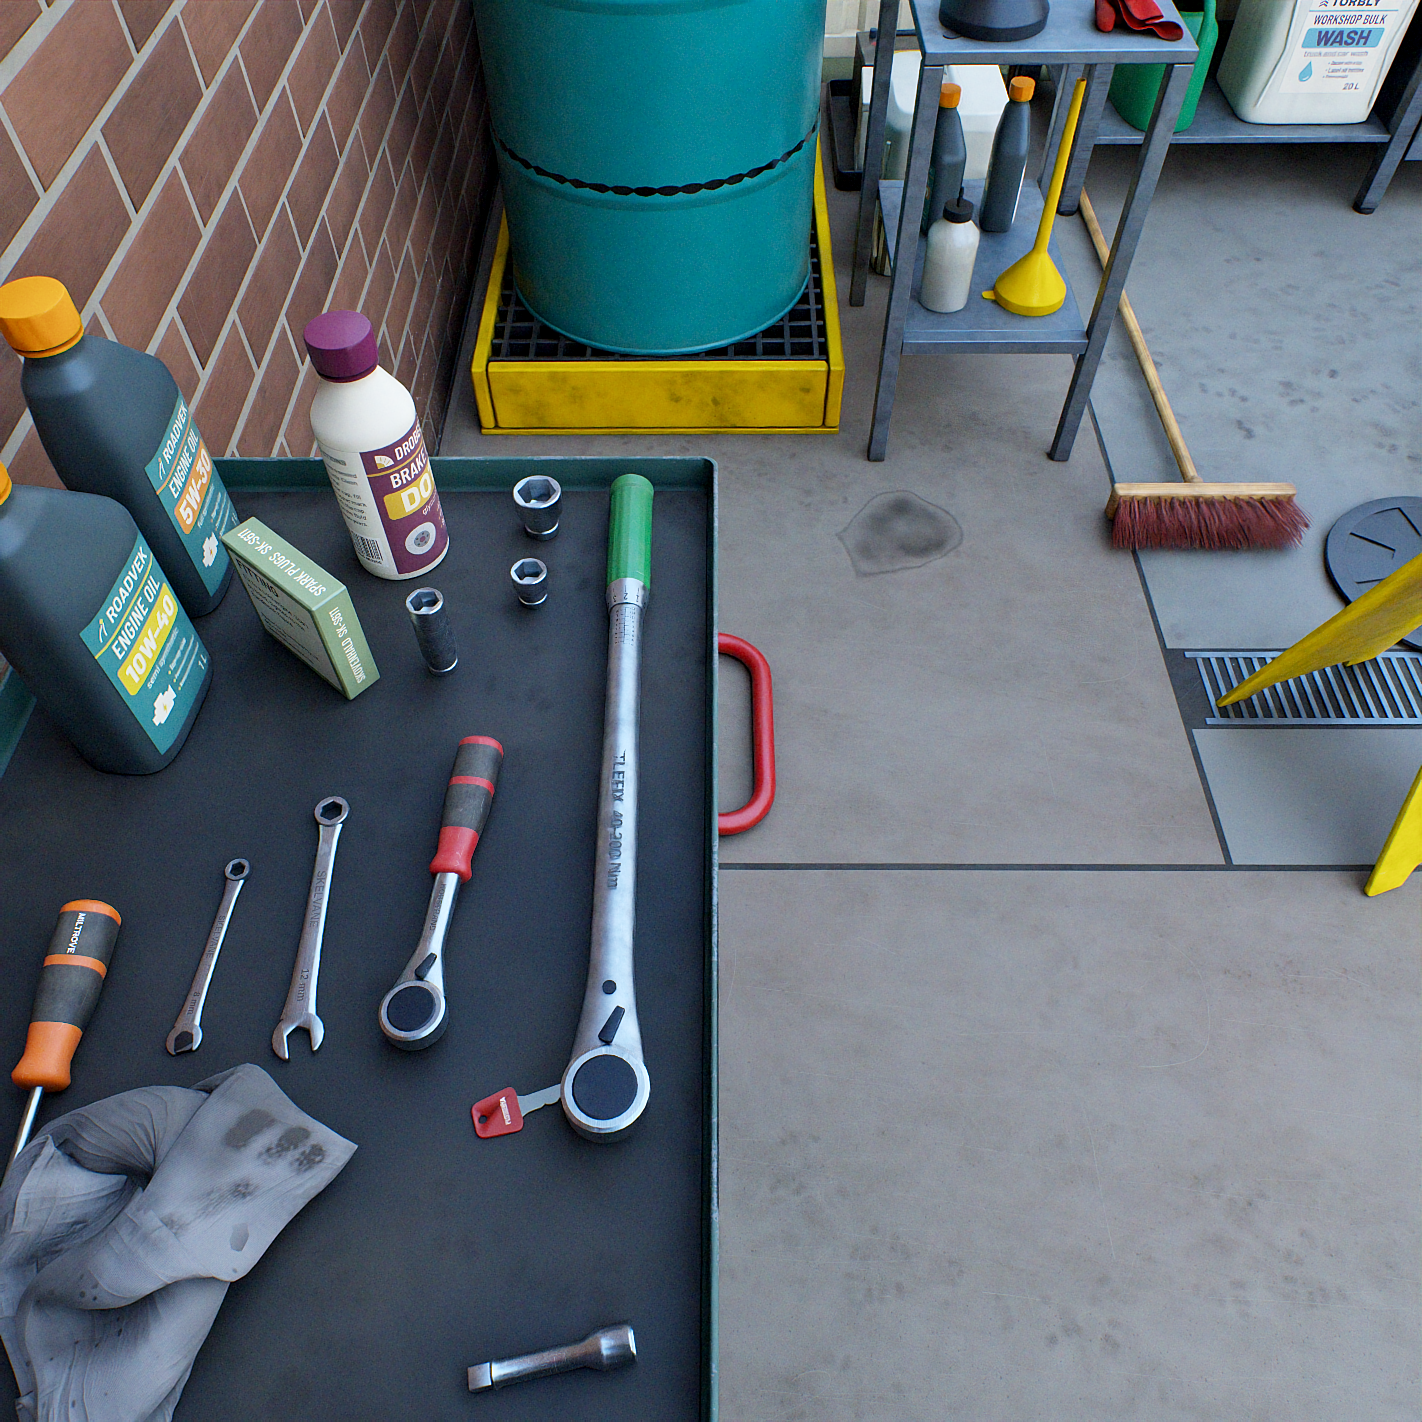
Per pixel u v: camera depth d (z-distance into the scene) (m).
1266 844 1.620
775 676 1.813
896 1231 1.319
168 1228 0.508
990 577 1.936
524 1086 0.597
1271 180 2.691
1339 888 1.577
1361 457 2.106
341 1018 0.621
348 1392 0.515
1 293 0.625
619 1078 0.565
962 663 1.824
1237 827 1.637
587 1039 0.582
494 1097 0.592
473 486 0.872
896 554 1.971
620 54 1.664
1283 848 1.615
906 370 2.276
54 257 0.911
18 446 0.868
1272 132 2.480
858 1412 1.213
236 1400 0.514
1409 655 1.821
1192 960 1.516
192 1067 0.605
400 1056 0.608
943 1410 1.213
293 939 0.649
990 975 1.506
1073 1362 1.238
